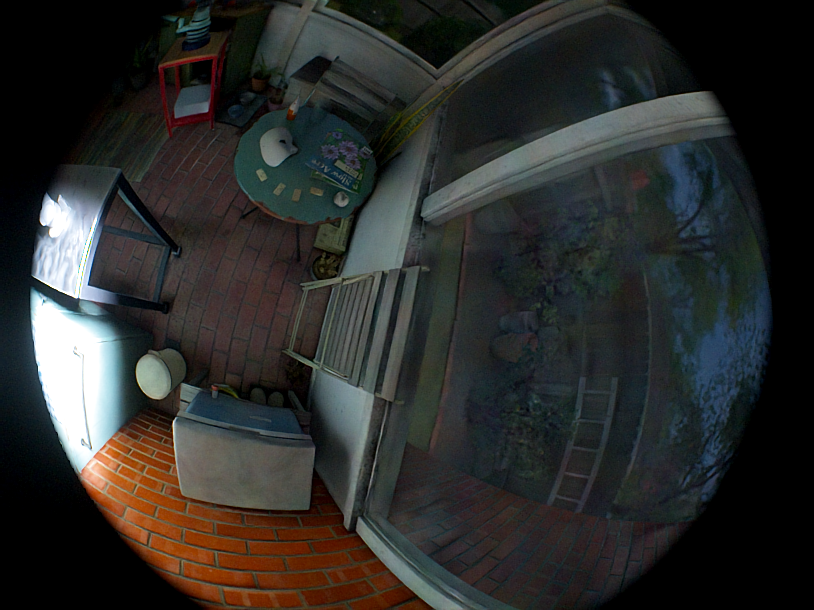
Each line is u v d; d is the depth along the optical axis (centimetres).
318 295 139.4
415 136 124.8
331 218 75.1
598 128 30.3
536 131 51.6
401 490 50.7
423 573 28.1
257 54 81.7
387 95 88.0
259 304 116.4
